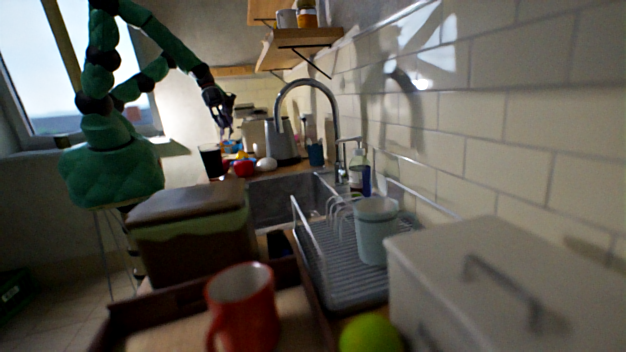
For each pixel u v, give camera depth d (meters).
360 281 0.485
